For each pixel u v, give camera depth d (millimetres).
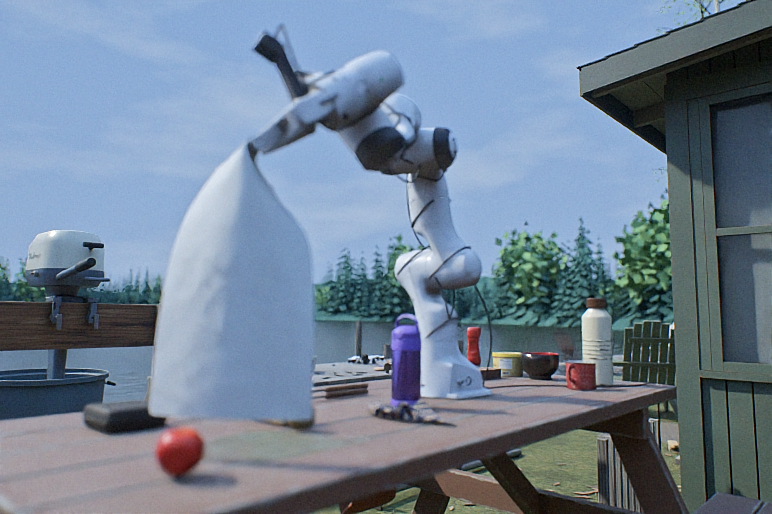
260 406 805
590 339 1804
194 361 832
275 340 821
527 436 1106
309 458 838
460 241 1504
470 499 1966
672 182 2751
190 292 858
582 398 1503
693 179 2694
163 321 874
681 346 2655
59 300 2303
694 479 2567
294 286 843
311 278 858
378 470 797
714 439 2546
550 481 3321
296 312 835
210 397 816
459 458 939
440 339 1479
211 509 616
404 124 1217
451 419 1175
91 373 2770
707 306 2603
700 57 2571
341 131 1063
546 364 1886
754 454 2442
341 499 743
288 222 880
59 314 2263
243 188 860
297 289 844
